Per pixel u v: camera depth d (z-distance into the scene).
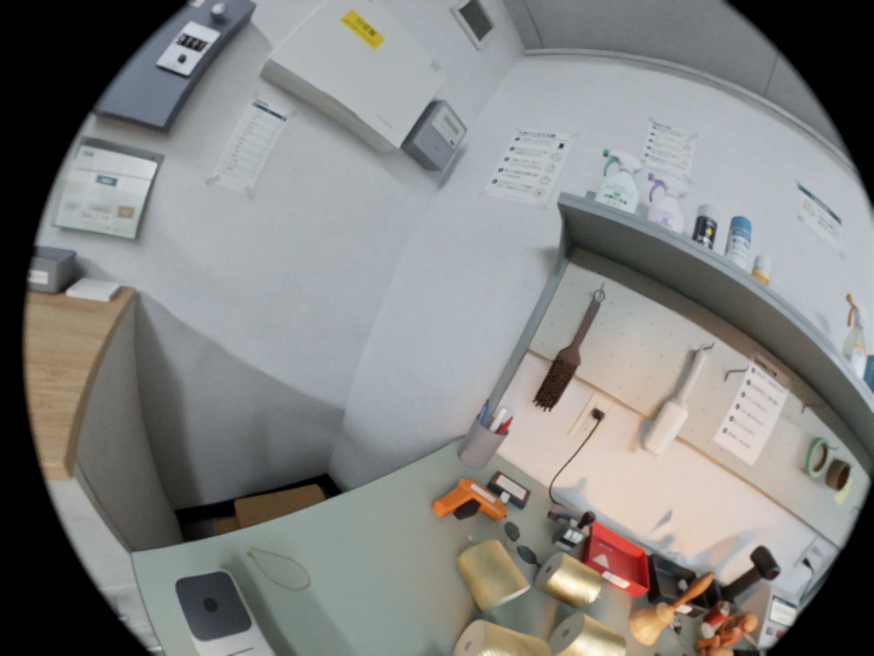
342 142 0.467
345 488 0.965
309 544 0.203
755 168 0.252
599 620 0.192
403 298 0.826
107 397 0.111
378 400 0.861
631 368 0.453
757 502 0.243
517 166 0.638
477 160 0.713
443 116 0.550
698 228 0.314
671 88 0.346
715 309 0.343
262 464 0.702
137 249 0.203
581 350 0.512
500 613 0.200
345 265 0.683
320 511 0.256
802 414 0.192
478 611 0.198
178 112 0.131
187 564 0.084
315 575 0.170
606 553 0.348
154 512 0.191
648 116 0.416
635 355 0.450
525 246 0.622
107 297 0.138
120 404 0.155
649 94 0.396
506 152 0.658
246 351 0.534
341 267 0.675
